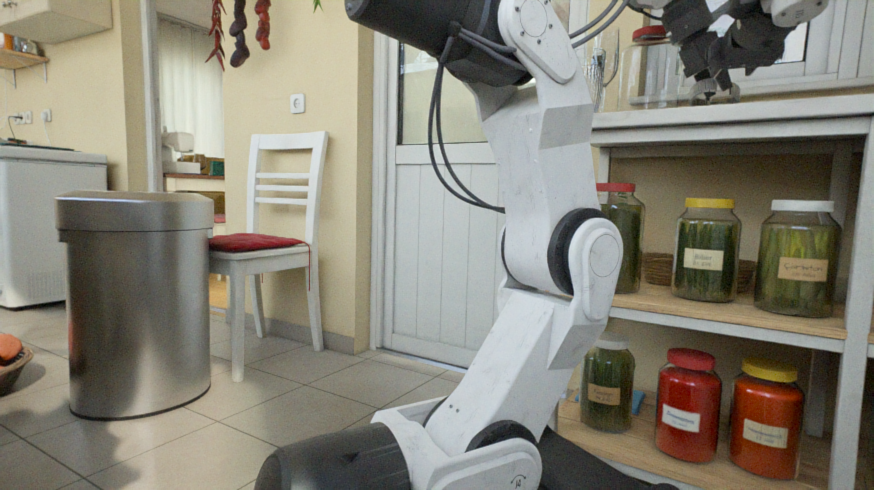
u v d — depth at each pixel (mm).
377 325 2094
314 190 1976
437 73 683
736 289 1152
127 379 1433
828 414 1227
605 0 1430
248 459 1248
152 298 1441
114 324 1410
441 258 1949
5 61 3340
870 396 1183
